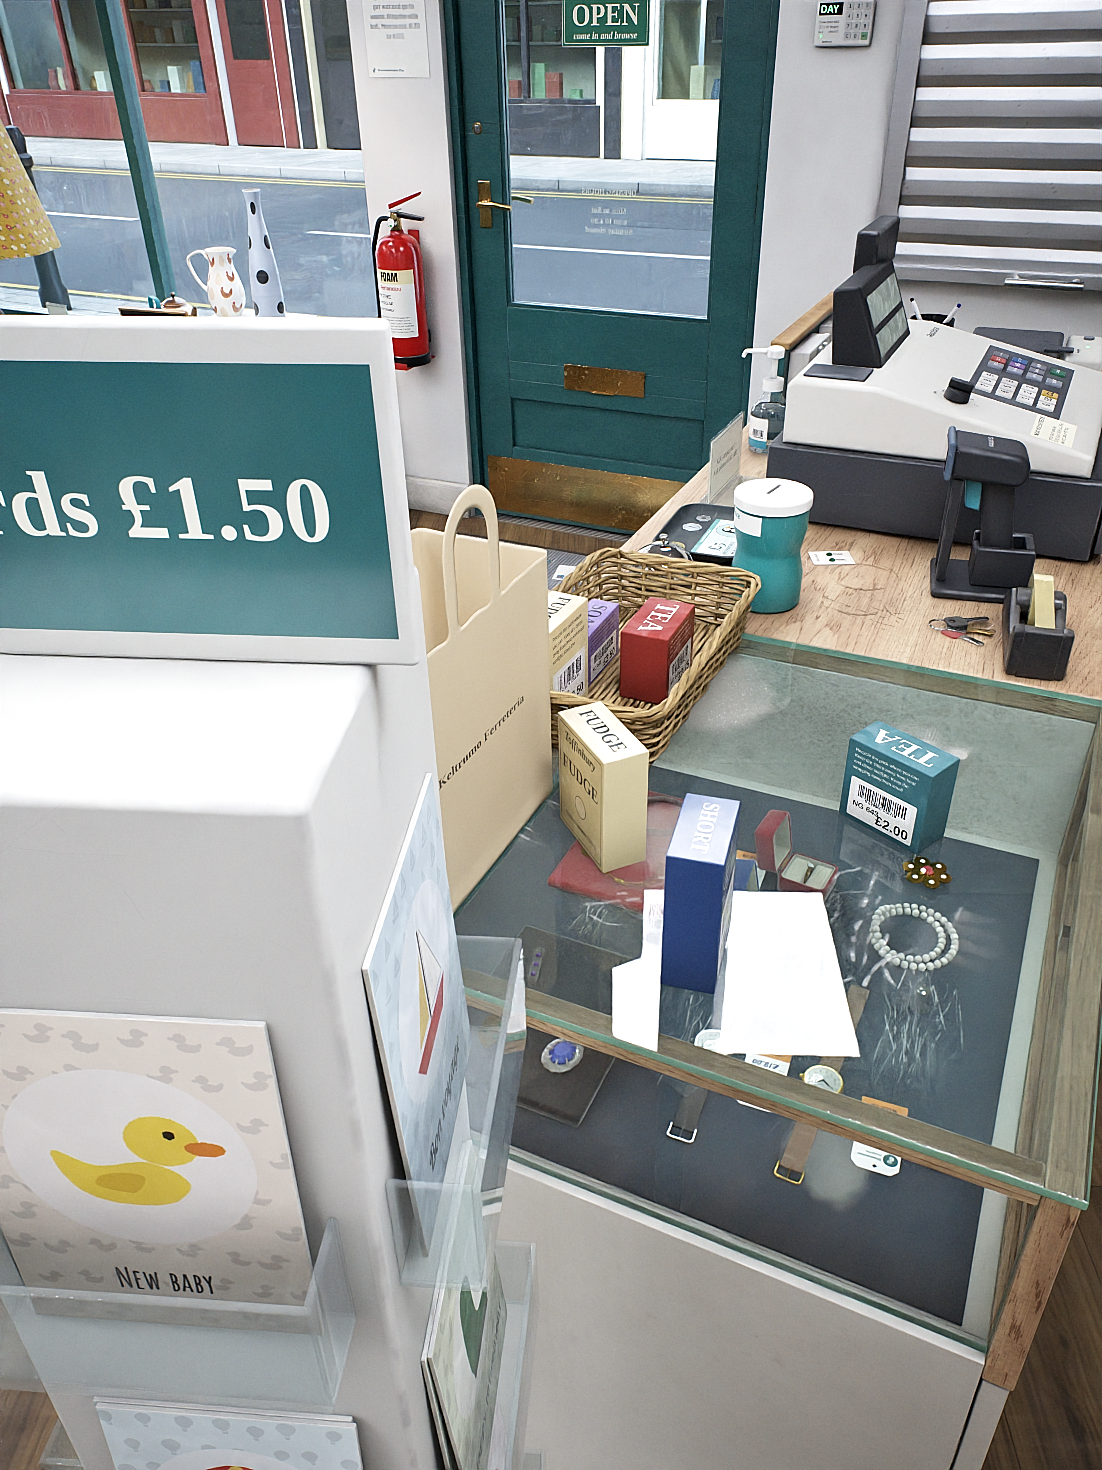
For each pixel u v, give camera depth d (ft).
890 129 9.174
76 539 1.063
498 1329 1.971
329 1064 1.088
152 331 0.951
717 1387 3.103
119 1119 1.142
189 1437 1.485
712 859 2.439
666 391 11.563
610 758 2.836
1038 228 9.108
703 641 4.079
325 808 0.976
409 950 1.286
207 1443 1.488
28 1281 1.298
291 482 1.012
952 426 4.268
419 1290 1.484
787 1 9.286
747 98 9.908
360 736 1.084
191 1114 1.128
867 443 4.757
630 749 2.869
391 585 1.059
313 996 1.038
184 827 0.941
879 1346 2.698
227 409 0.980
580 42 10.242
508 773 3.014
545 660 3.067
